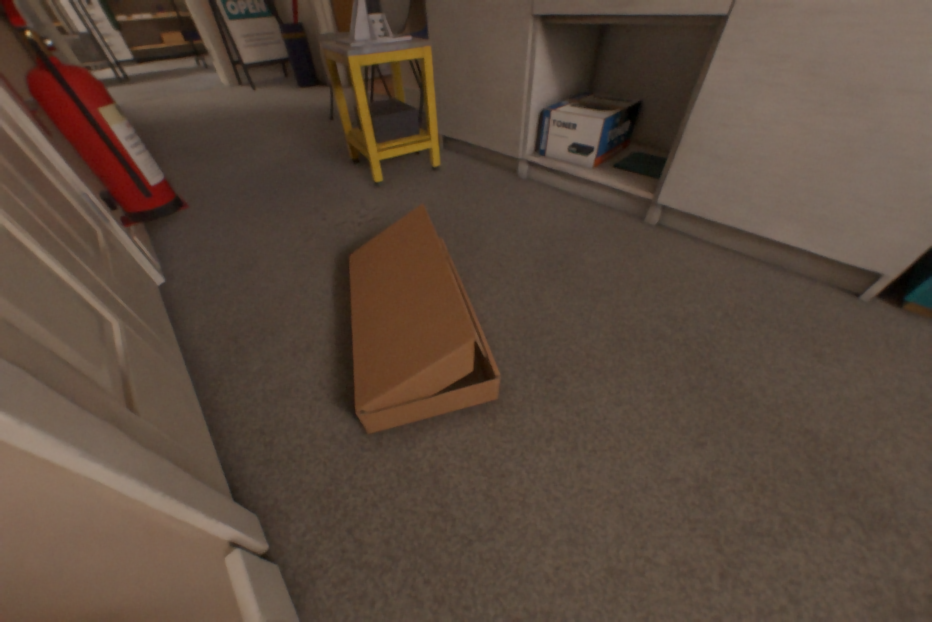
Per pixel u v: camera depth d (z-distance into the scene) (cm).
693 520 51.4
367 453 61.2
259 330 85.3
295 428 65.4
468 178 146.9
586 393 68.0
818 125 73.3
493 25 118.2
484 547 50.1
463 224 118.7
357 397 59.6
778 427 61.1
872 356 71.1
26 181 57.1
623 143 133.3
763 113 78.7
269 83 336.3
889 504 51.7
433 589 46.9
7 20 134.5
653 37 119.6
